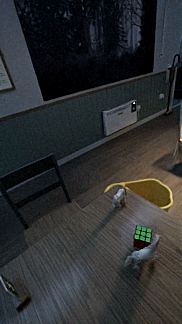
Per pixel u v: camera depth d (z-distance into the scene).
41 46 1.693
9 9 1.425
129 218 0.648
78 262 0.532
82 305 0.433
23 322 0.419
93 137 2.694
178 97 4.776
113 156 2.468
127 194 0.761
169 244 0.536
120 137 2.997
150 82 3.051
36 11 1.544
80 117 2.376
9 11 1.430
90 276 0.491
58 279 0.497
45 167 0.983
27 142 2.025
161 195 1.261
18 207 0.958
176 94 5.113
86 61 2.078
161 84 3.293
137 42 2.471
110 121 2.648
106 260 0.525
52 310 0.433
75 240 0.602
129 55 2.475
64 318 0.415
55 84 1.949
